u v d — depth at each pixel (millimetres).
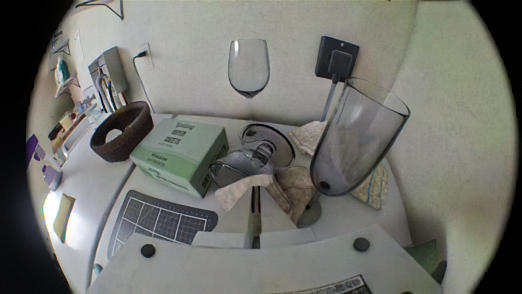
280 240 53
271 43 334
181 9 243
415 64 224
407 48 237
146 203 199
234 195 147
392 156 348
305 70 382
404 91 292
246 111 522
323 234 201
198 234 53
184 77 430
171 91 476
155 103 526
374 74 339
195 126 267
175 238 170
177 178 185
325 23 268
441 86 151
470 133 85
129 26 232
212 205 224
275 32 309
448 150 146
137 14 207
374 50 285
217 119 394
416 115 251
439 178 164
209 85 452
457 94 108
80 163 206
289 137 358
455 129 126
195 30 304
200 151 223
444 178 149
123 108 305
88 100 397
